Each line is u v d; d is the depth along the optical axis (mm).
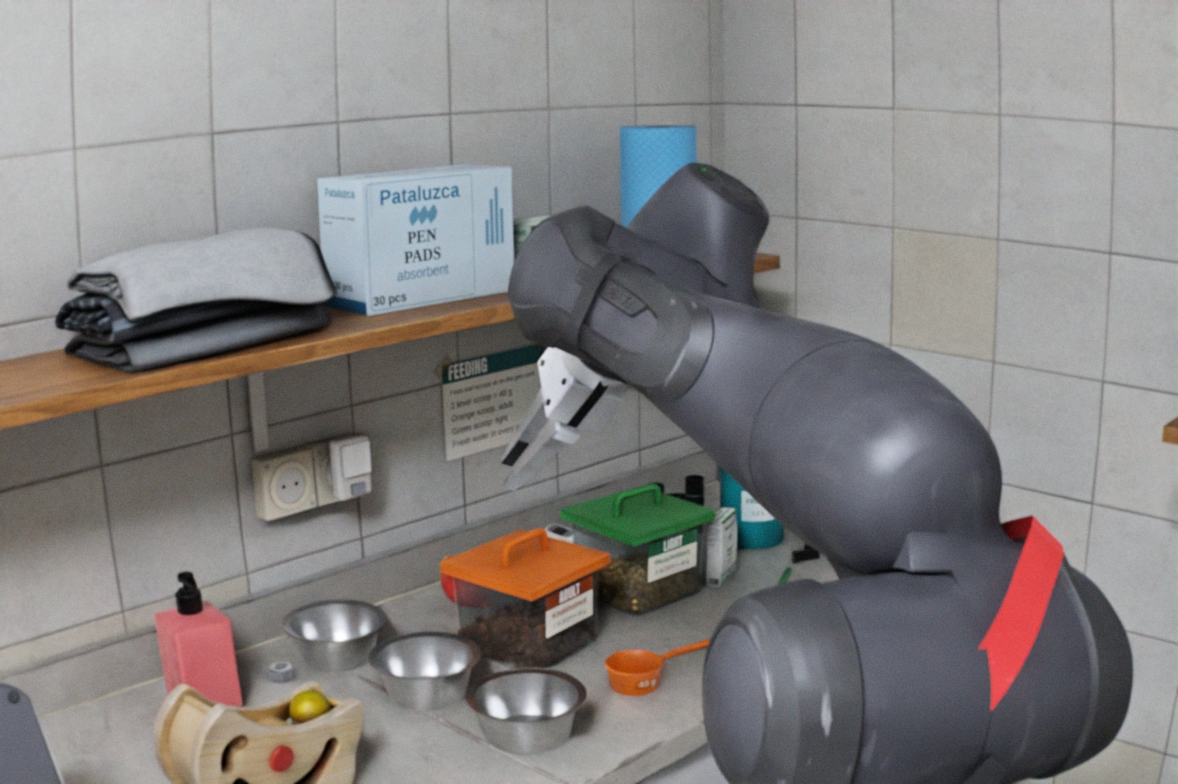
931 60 1968
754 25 2197
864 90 2070
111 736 1436
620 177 1992
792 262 2248
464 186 1652
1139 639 1894
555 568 1646
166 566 1608
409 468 1891
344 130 1705
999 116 1905
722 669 542
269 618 1720
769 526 2050
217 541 1663
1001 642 536
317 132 1673
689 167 927
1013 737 535
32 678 1455
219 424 1638
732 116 2274
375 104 1734
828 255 2192
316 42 1643
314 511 1775
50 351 1429
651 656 1616
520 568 1647
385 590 1867
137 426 1547
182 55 1499
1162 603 1856
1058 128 1837
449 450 1940
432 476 1926
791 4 2132
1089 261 1848
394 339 1520
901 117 2031
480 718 1444
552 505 2097
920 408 580
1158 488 1832
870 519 573
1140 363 1818
